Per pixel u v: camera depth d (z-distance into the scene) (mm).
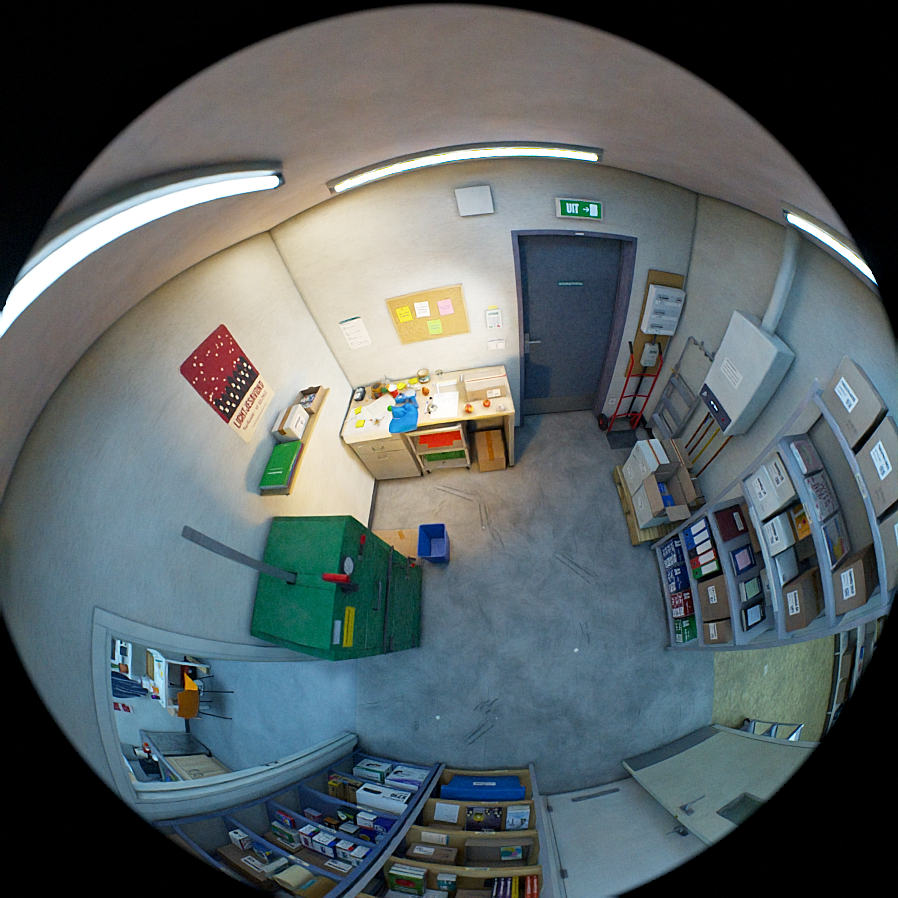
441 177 1004
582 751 1097
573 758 1076
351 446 2382
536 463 2705
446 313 1891
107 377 404
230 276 964
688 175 337
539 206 1128
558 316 1998
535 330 2145
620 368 2213
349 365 2319
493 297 1772
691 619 1312
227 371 1078
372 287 1695
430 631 2001
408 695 1693
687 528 1493
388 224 1284
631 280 1452
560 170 865
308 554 1150
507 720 1438
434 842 369
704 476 1647
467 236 1372
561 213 1114
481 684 1666
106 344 363
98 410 383
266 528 1318
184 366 799
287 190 510
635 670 1397
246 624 994
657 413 2341
